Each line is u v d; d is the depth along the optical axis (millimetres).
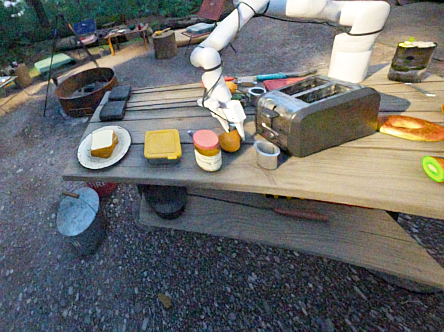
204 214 969
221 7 2711
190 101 995
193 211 990
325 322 898
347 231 840
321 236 837
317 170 634
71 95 3118
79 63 4586
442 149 637
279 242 840
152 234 1240
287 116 633
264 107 703
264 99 704
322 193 589
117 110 1089
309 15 808
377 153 650
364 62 878
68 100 2483
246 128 823
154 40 3481
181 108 1034
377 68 968
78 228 1124
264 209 925
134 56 4055
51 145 2218
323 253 801
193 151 786
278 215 911
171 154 734
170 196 973
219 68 718
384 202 558
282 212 900
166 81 2813
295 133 633
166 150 755
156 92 1233
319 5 786
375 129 683
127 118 1076
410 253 782
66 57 4854
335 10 858
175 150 743
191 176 700
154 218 1005
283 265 1029
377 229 836
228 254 1092
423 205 540
